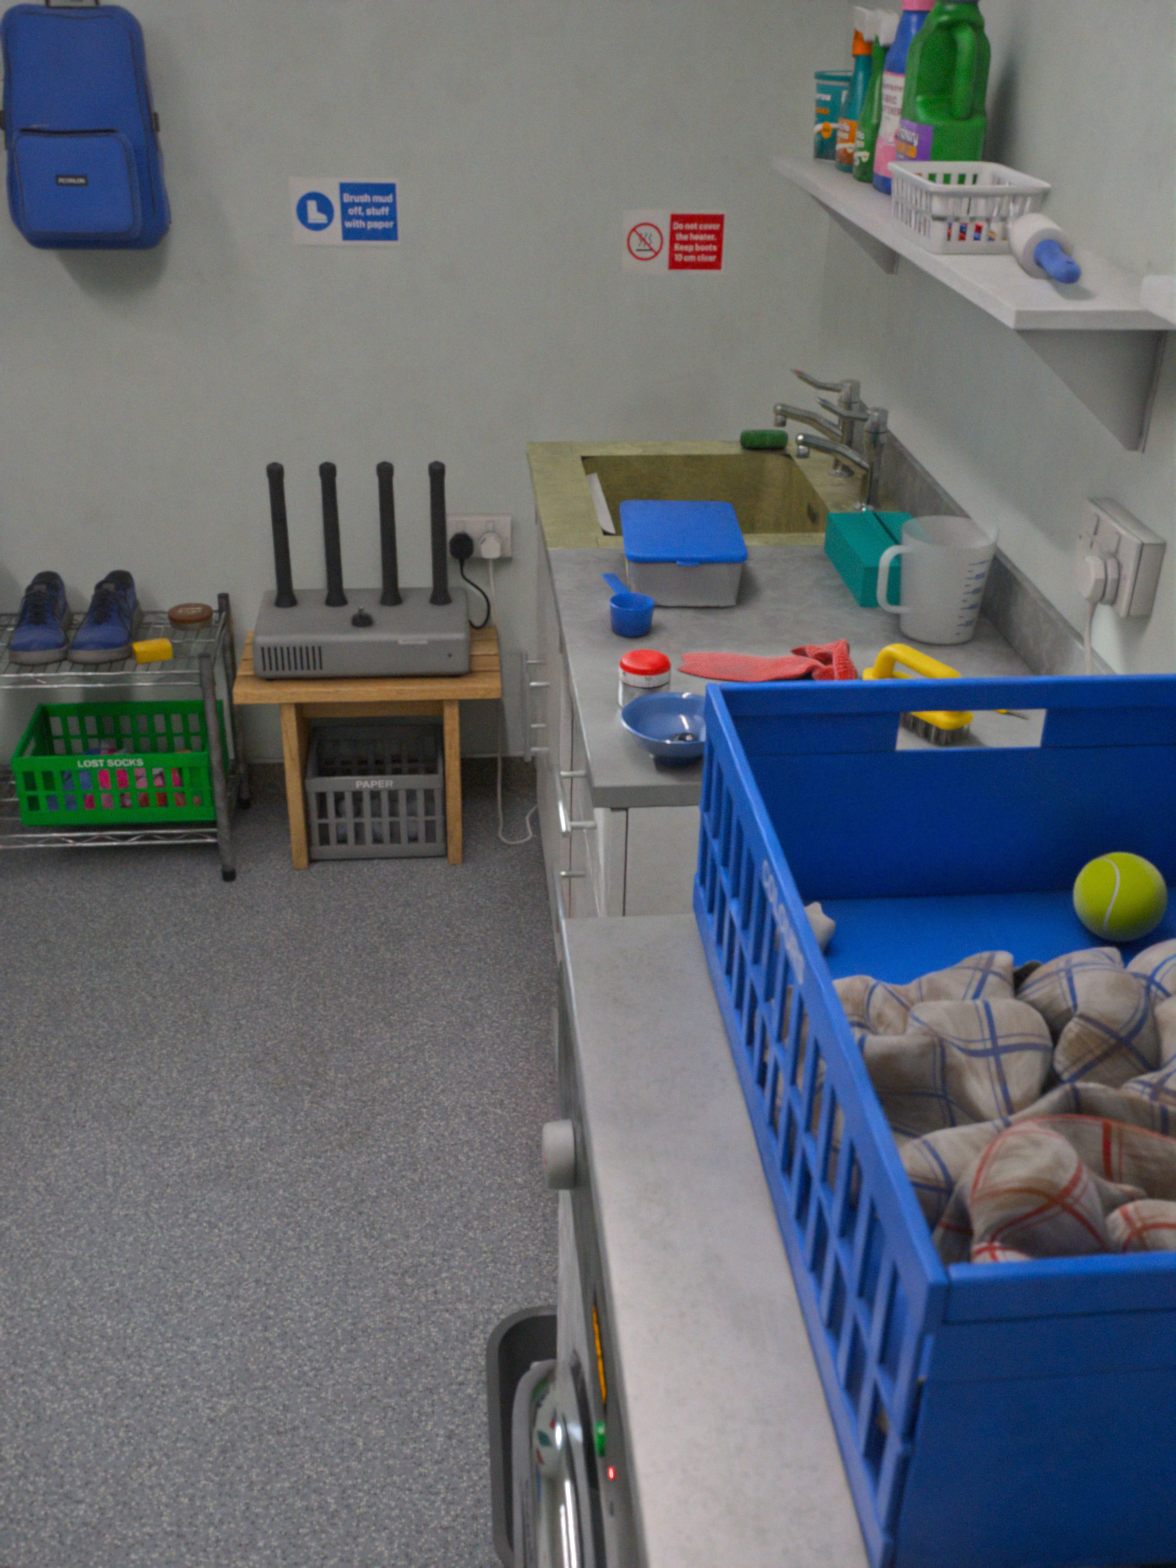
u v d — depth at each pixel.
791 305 3.013
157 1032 2.695
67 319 2.895
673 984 1.108
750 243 2.949
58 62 2.571
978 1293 0.608
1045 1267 0.611
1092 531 1.696
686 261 2.951
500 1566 1.825
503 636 3.295
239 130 2.767
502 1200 2.354
